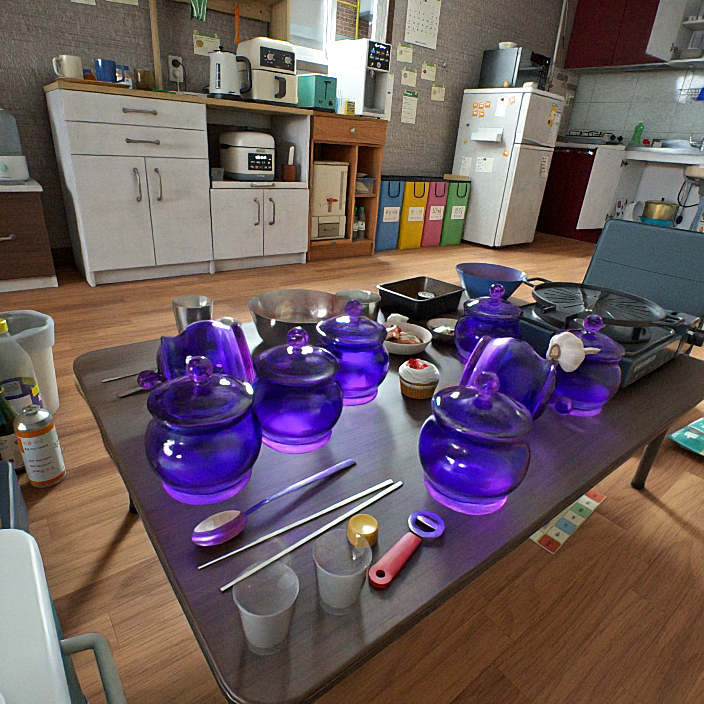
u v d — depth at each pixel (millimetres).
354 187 2895
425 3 3162
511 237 3675
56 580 757
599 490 1066
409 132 3511
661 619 768
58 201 2314
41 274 2044
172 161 2144
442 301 1099
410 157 3609
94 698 602
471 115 3527
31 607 366
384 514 500
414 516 494
